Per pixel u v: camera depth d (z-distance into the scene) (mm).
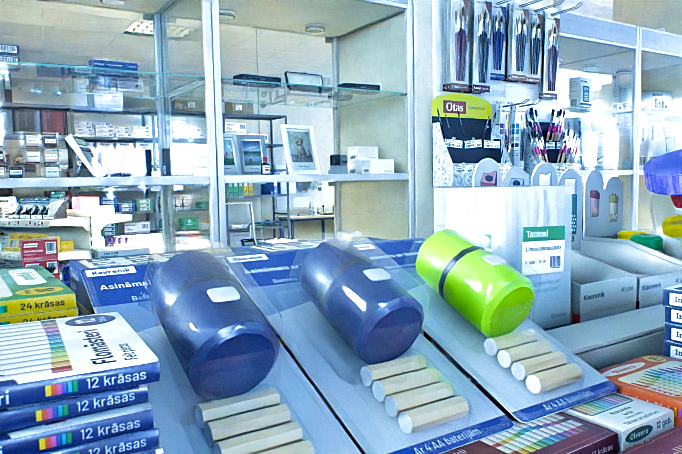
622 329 565
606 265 687
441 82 2564
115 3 2240
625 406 429
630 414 415
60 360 276
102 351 289
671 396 433
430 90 2558
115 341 307
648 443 388
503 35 2686
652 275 748
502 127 2730
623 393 458
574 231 832
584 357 509
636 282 660
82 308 508
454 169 2464
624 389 457
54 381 253
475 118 2679
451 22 2497
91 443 265
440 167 2517
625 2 4217
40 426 255
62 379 255
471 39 2590
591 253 828
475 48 2571
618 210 886
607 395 451
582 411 422
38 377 252
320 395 407
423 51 2524
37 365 269
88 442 261
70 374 257
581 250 841
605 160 3362
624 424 398
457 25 2509
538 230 574
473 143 2596
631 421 403
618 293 642
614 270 679
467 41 2556
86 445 264
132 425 270
